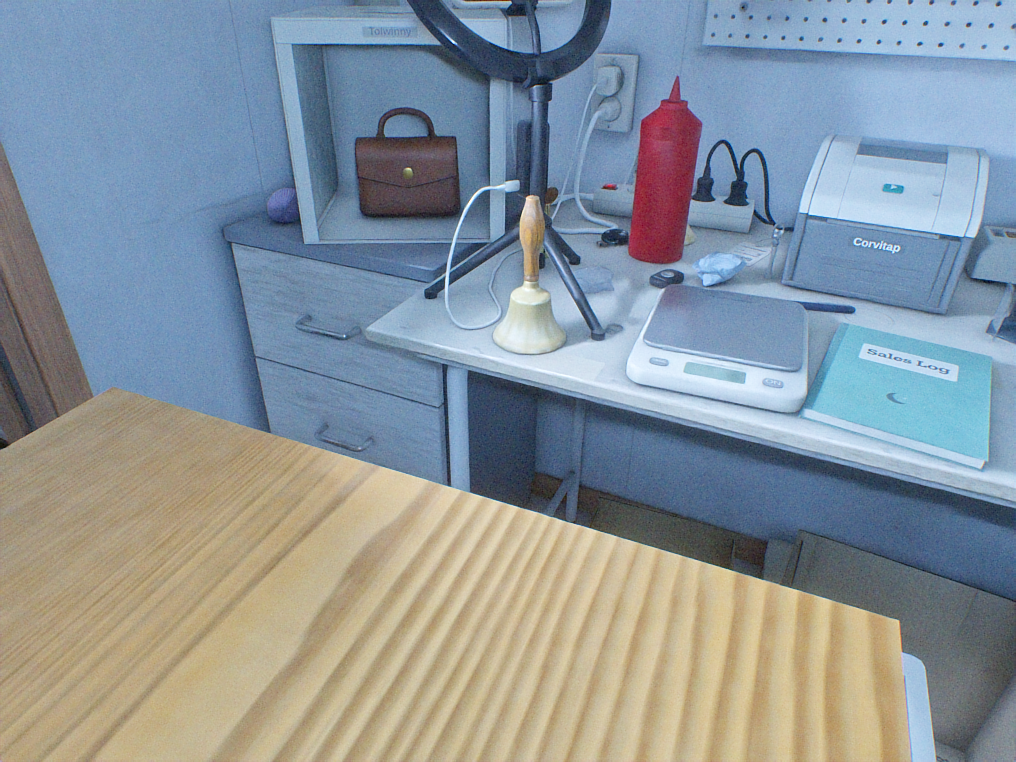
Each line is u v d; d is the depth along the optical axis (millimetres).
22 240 819
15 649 360
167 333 1055
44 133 824
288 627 373
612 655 360
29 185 822
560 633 372
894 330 787
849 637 372
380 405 1116
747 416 633
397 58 1150
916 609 1039
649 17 1065
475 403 1183
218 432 528
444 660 357
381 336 778
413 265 947
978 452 569
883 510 1284
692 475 1434
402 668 352
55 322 879
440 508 456
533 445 1542
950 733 1103
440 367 1035
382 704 335
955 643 1029
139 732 322
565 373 697
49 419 926
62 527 437
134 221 960
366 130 1206
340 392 1144
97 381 965
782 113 1048
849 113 1010
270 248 1050
